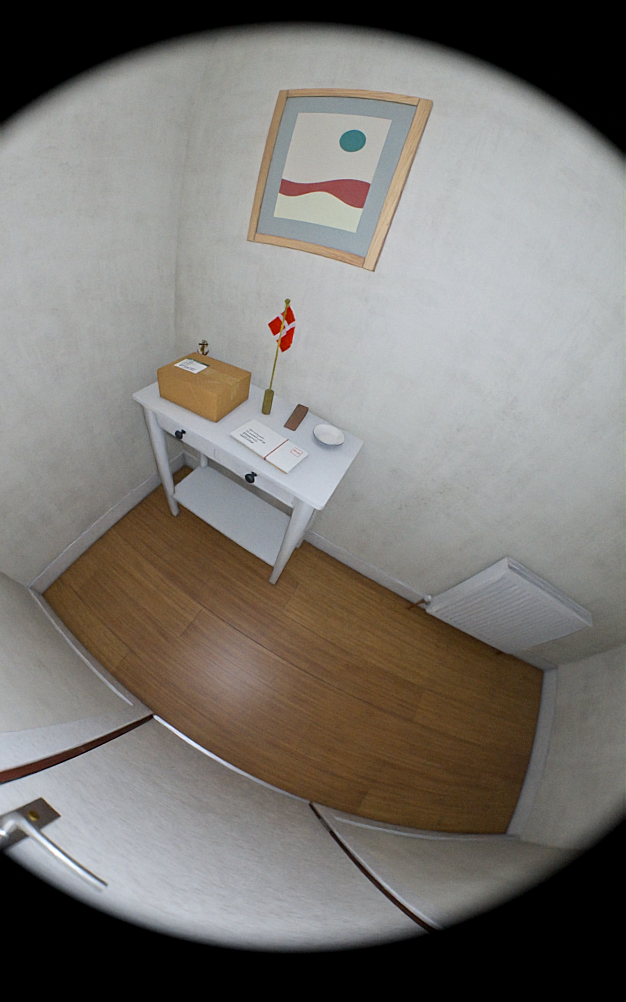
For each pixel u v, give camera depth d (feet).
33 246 1.143
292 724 2.989
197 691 3.032
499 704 3.407
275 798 2.018
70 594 3.326
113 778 0.946
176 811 0.979
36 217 0.969
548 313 1.339
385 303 2.021
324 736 2.930
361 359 2.491
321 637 3.936
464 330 1.827
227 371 2.716
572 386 1.537
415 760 2.743
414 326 2.032
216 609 3.878
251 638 3.714
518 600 2.889
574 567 2.416
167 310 3.033
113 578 3.724
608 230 0.601
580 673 2.959
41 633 2.138
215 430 2.605
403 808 2.176
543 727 2.869
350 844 1.232
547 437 1.921
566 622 2.593
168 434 4.609
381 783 2.480
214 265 2.454
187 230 2.236
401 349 2.229
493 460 2.386
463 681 3.703
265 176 1.510
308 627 4.005
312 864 0.834
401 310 1.995
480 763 2.641
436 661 3.921
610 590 2.185
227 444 2.515
